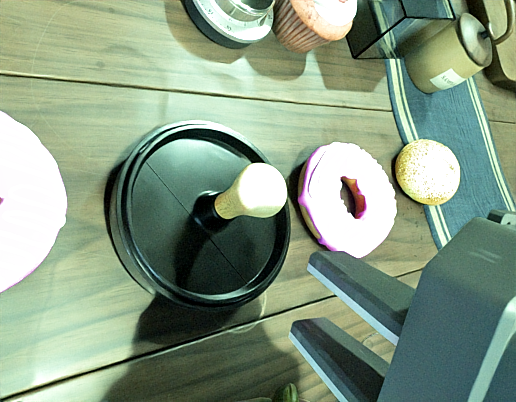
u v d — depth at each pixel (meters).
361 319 0.357
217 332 0.279
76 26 0.273
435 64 0.472
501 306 0.092
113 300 0.243
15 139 0.202
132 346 0.243
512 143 0.641
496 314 0.093
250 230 0.288
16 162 0.202
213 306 0.259
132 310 0.248
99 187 0.255
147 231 0.244
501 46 0.700
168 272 0.246
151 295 0.257
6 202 0.200
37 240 0.198
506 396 0.092
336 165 0.335
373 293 0.141
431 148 0.424
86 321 0.232
